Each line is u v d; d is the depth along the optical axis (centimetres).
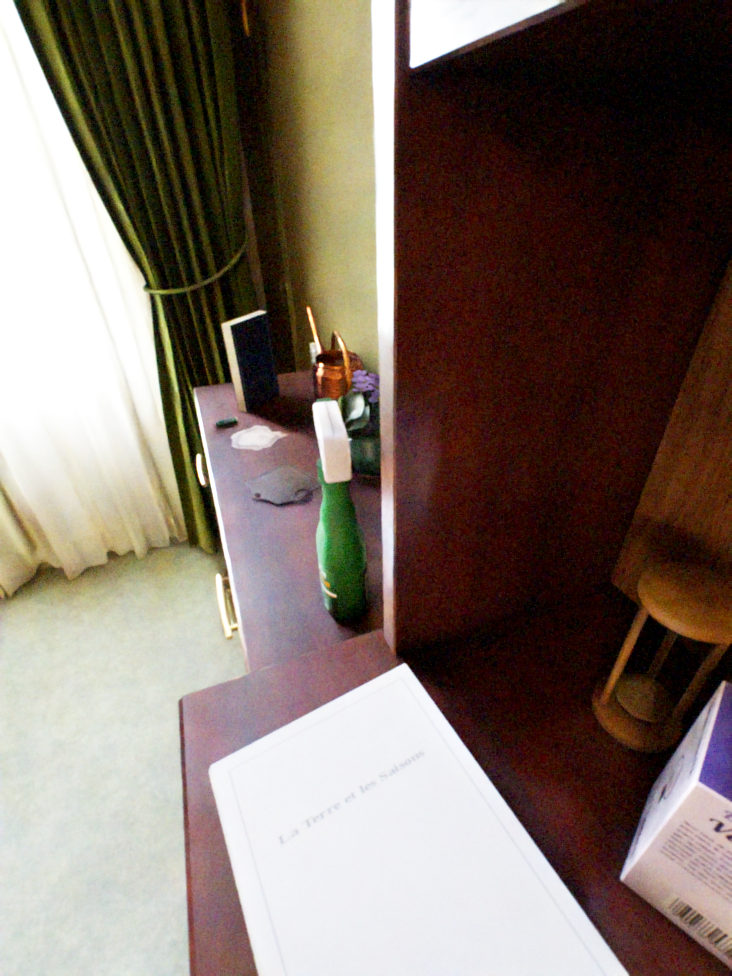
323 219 108.2
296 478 74.3
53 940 90.7
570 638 39.1
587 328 27.5
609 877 26.1
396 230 20.8
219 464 80.0
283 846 26.2
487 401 27.7
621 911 24.9
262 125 131.6
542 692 35.2
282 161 130.1
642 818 27.7
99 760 118.0
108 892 96.3
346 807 27.6
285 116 117.8
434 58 16.0
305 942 22.9
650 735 31.4
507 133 20.4
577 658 37.5
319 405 44.7
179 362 141.2
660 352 30.8
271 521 66.5
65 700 131.8
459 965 22.1
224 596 68.0
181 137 114.6
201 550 182.5
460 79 18.7
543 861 25.3
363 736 31.0
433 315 23.6
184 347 142.4
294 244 138.5
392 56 17.7
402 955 22.4
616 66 18.0
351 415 66.9
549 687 35.5
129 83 109.6
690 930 23.8
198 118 115.3
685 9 11.4
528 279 24.4
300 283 142.5
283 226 145.4
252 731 33.4
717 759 20.1
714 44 15.2
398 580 33.3
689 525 35.1
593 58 16.4
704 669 26.9
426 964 22.2
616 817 28.4
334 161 93.6
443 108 19.0
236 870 25.5
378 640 39.5
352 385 74.2
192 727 33.8
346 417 70.4
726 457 31.4
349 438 67.0
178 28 106.3
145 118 108.7
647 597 26.6
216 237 130.5
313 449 83.4
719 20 12.5
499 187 21.4
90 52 101.0
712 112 23.3
